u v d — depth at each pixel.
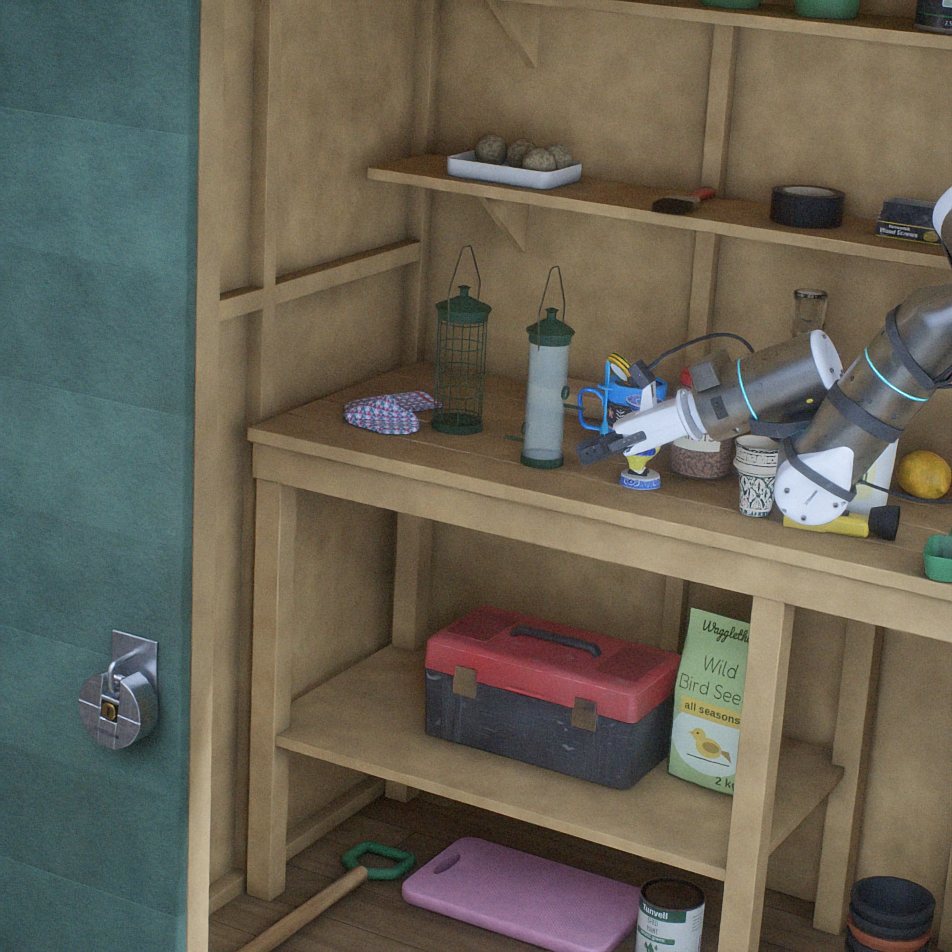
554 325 3.308
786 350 2.882
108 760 1.979
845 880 3.713
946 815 3.689
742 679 3.472
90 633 1.952
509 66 3.746
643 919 3.600
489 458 3.399
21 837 2.060
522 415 3.642
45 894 2.063
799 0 3.283
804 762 3.667
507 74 3.752
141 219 1.809
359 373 3.842
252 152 3.409
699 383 2.913
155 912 1.997
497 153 3.659
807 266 3.569
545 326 3.307
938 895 3.733
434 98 3.822
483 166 3.584
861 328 3.549
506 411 3.659
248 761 3.722
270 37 3.342
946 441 3.525
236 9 3.302
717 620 3.517
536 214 3.791
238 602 3.637
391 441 3.456
